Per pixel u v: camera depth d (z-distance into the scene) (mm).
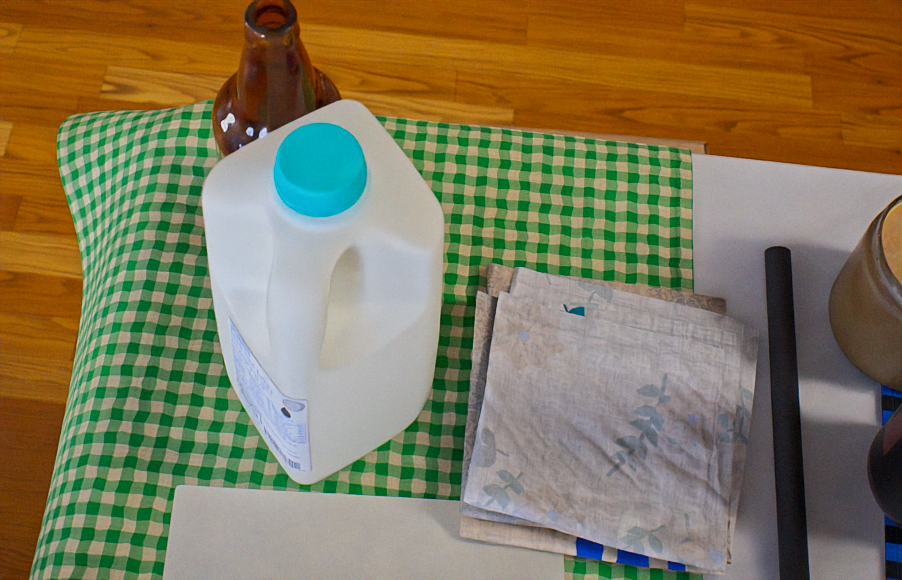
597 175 898
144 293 845
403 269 643
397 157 654
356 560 759
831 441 809
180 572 753
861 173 914
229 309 687
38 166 1948
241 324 679
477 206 887
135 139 927
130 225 880
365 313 672
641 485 776
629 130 2014
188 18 2104
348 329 667
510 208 887
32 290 1840
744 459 791
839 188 907
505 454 777
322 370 655
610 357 819
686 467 782
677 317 839
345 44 2085
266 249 648
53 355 1789
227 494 778
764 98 2054
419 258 635
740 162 916
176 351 824
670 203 890
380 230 622
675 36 2114
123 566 752
